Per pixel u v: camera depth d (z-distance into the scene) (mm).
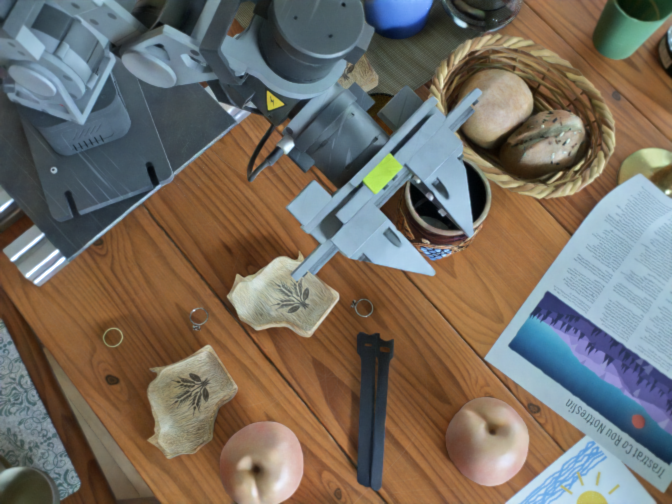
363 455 734
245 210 812
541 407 755
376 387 758
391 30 852
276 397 753
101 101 713
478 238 808
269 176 825
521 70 870
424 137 557
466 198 578
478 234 809
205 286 786
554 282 794
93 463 1011
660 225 810
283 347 768
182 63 514
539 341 775
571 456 741
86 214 758
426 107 557
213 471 731
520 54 822
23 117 778
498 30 886
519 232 811
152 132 776
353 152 545
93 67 647
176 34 486
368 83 838
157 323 773
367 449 735
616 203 811
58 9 615
